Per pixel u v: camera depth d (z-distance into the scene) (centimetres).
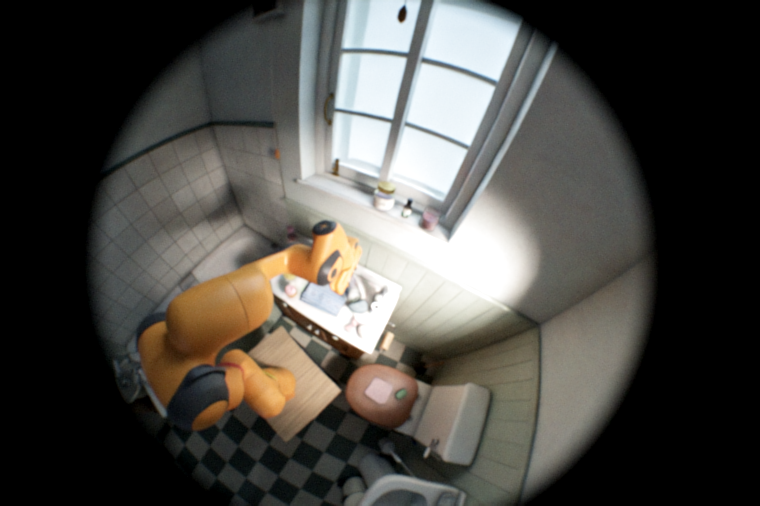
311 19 23.7
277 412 35.7
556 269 44.2
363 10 23.0
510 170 35.6
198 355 15.4
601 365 24.4
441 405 76.3
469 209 51.4
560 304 50.7
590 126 16.2
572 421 23.0
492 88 31.2
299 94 43.4
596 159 19.4
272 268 39.5
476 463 42.2
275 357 72.6
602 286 34.7
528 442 30.6
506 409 51.5
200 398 12.4
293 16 21.4
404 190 71.0
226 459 61.8
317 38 30.8
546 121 22.4
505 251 52.1
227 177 99.7
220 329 17.9
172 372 12.0
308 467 76.6
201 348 15.6
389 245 76.1
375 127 54.8
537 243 43.6
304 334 145.1
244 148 71.7
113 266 40.4
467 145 47.3
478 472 37.6
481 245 55.8
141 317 62.5
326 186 71.7
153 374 10.5
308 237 101.5
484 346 97.2
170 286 84.2
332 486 69.3
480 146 45.1
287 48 30.5
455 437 51.9
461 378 100.5
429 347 135.1
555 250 40.9
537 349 54.7
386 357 145.3
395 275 88.3
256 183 88.7
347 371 132.5
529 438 31.5
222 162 89.4
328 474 75.6
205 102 54.4
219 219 110.2
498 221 47.0
